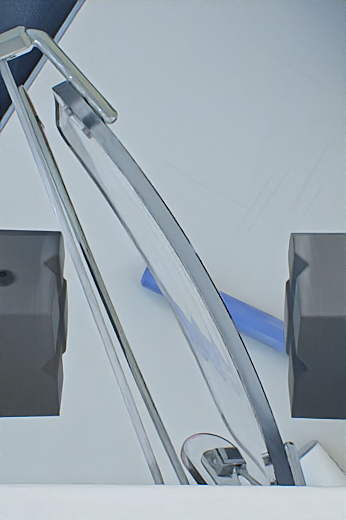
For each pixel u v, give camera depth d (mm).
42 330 151
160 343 400
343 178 402
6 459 399
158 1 406
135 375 161
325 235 160
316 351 153
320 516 118
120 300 401
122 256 402
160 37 406
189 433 399
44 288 153
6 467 399
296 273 159
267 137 403
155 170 403
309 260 157
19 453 399
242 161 403
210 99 404
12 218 404
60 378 161
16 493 120
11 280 153
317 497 120
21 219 404
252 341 400
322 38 405
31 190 404
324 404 159
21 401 160
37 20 684
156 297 401
